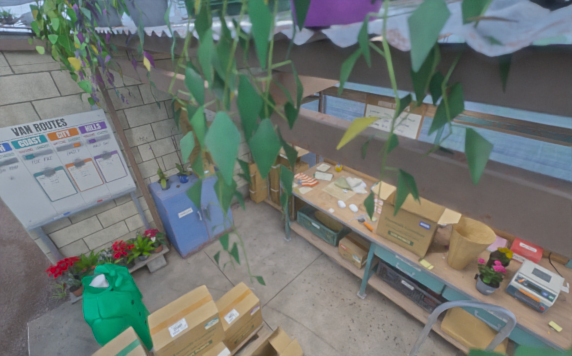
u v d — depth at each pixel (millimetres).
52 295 2687
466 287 1708
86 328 2382
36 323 2431
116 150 2415
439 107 306
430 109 2155
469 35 227
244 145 3650
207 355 1751
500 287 1703
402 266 2011
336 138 441
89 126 2199
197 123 303
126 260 2598
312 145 493
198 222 2984
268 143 266
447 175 329
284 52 452
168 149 2874
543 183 270
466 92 279
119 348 1472
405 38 280
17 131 1899
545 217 272
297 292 2658
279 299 2594
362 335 2283
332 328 2340
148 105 2554
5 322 2450
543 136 1657
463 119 1948
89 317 1612
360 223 2266
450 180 329
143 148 2677
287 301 2574
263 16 210
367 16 215
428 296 2144
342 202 2481
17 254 3178
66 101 2102
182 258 3061
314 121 464
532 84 239
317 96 2904
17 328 2399
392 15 1151
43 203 2175
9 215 3849
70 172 2222
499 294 1660
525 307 1583
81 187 2324
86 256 2682
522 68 240
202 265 2978
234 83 253
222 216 3224
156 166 2850
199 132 310
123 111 2419
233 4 983
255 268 2927
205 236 3147
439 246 2020
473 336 1999
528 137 1765
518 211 287
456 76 280
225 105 248
